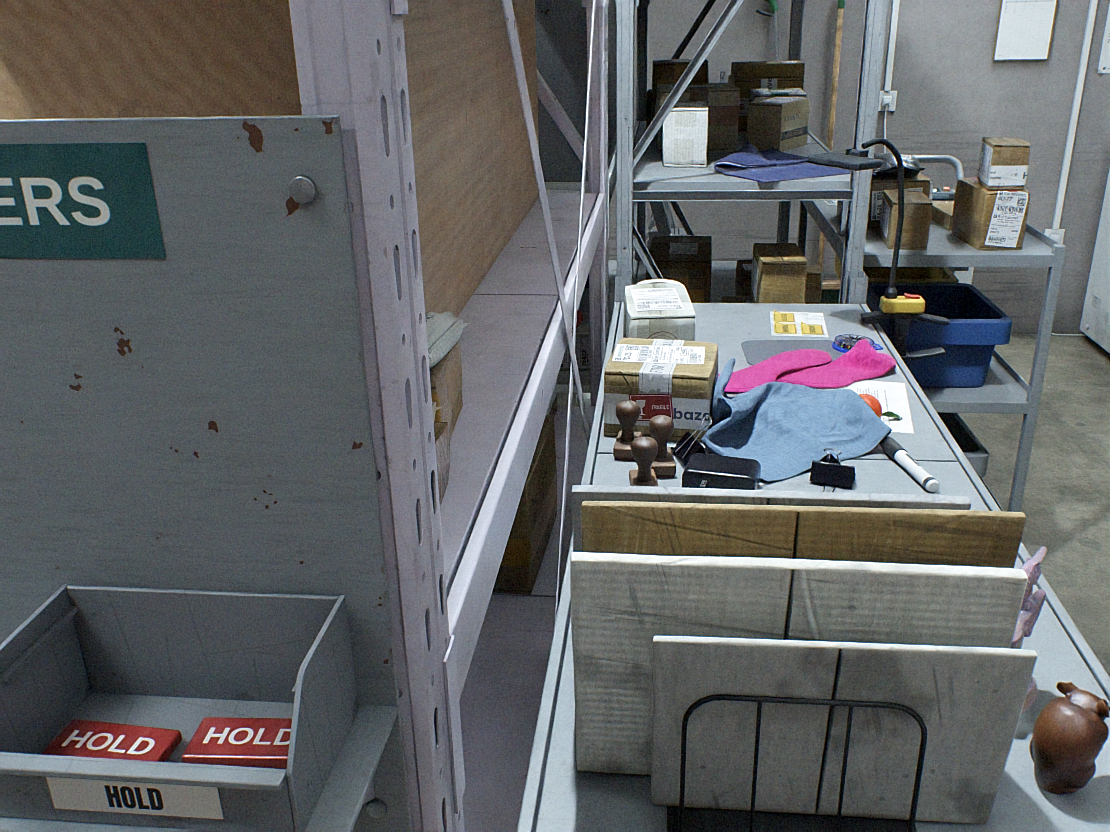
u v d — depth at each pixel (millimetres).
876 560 725
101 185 431
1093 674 888
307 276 438
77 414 477
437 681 549
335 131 412
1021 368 4199
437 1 1053
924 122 4326
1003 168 2298
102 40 853
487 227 1374
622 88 1929
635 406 1309
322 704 465
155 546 501
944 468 1274
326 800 462
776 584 662
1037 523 2964
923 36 4196
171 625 511
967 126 4313
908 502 738
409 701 529
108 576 512
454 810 602
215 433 473
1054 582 2665
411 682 523
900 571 648
